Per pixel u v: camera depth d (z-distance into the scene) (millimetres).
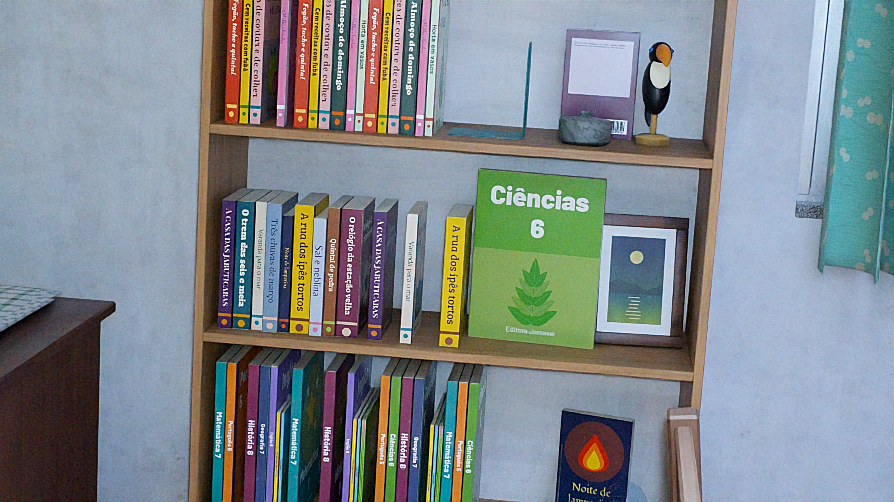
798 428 2762
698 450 1607
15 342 2199
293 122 2564
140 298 2837
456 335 2529
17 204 2829
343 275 2538
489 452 2817
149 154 2790
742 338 2744
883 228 2629
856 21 2589
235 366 2573
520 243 2568
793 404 2756
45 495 2281
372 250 2522
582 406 2786
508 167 2725
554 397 2788
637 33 2573
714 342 2750
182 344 2845
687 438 1561
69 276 2843
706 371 2760
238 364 2586
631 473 2798
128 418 2879
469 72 2703
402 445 2569
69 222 2825
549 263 2564
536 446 2806
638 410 2777
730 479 2790
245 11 2475
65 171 2810
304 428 2620
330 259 2531
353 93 2477
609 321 2611
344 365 2644
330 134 2457
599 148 2460
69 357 2341
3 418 2089
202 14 2737
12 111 2800
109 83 2774
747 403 2763
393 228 2603
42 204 2825
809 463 2771
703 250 2461
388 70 2469
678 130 2686
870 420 2747
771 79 2663
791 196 2694
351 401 2565
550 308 2576
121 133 2788
